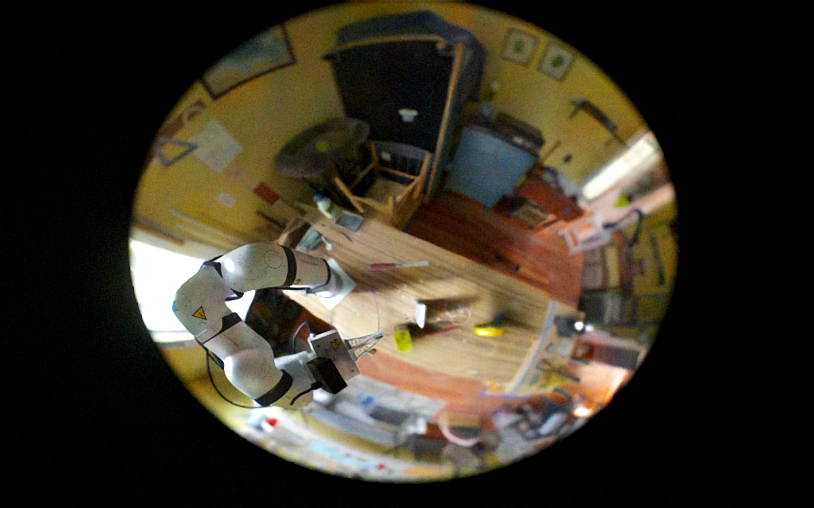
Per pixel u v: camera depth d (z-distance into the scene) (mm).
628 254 661
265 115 411
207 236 402
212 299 93
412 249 643
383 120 800
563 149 792
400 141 945
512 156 887
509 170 1020
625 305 506
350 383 930
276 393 80
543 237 1528
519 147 790
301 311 1144
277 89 342
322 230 675
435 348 486
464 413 745
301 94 482
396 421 699
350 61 378
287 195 904
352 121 685
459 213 1627
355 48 290
